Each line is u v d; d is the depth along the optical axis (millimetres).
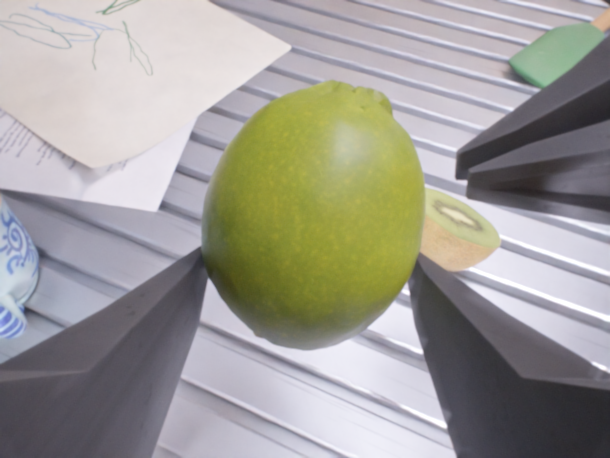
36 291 260
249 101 354
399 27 415
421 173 103
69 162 313
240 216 94
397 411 241
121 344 80
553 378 71
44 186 301
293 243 89
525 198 113
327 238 88
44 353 76
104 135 327
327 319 97
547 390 66
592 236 302
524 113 113
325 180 88
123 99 349
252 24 411
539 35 414
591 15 434
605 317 262
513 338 83
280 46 393
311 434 222
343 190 88
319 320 97
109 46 384
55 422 65
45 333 247
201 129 336
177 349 106
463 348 92
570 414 61
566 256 284
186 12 416
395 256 96
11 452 57
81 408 71
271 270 92
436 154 329
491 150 115
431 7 435
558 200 113
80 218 299
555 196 114
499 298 266
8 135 325
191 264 112
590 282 274
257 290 96
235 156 99
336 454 228
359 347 247
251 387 234
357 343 248
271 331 102
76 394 69
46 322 262
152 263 272
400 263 98
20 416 58
